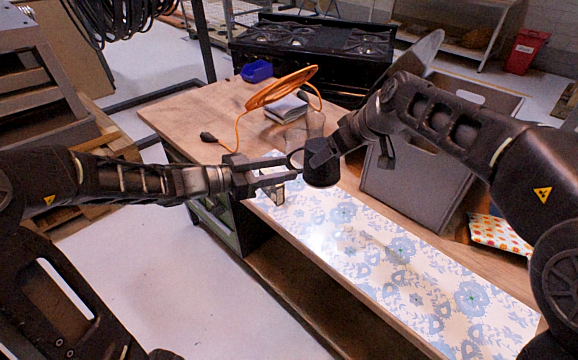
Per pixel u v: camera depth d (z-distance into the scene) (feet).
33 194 0.951
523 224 0.753
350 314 4.490
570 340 0.617
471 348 2.161
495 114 0.890
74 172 1.124
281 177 2.128
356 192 3.348
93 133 6.088
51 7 8.820
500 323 2.300
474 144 0.926
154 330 4.888
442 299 2.432
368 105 1.621
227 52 14.165
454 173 2.457
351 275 2.574
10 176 0.875
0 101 4.844
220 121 4.400
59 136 5.668
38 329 0.817
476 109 0.953
